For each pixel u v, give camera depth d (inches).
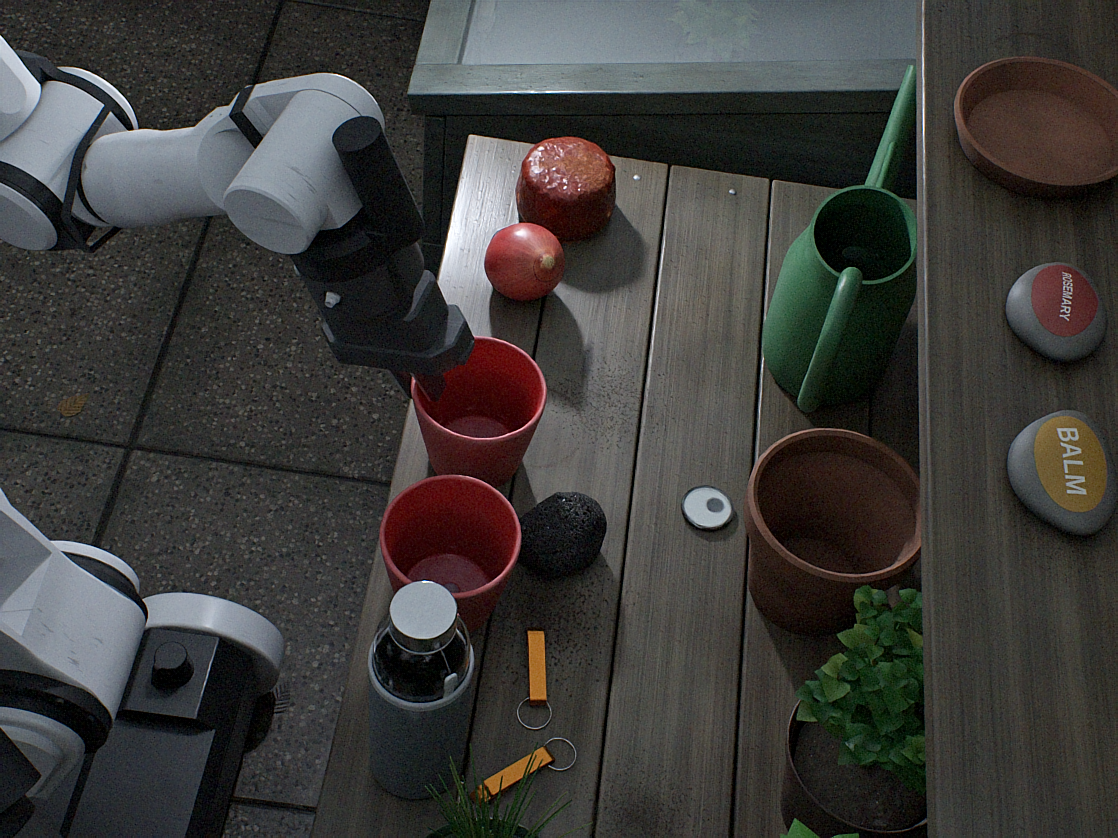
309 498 90.70
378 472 92.15
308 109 43.83
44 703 56.12
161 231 101.23
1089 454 37.13
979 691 34.51
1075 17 47.99
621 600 51.46
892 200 54.89
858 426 56.36
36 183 47.90
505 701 48.93
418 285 48.30
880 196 55.06
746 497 48.56
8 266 98.44
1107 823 33.04
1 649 54.65
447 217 69.61
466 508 49.81
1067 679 34.89
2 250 99.13
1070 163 44.00
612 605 51.22
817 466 50.62
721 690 49.82
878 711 40.82
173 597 77.65
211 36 111.96
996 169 42.85
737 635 51.01
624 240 60.52
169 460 91.34
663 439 55.25
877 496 50.51
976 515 37.19
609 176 59.22
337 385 95.51
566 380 56.36
